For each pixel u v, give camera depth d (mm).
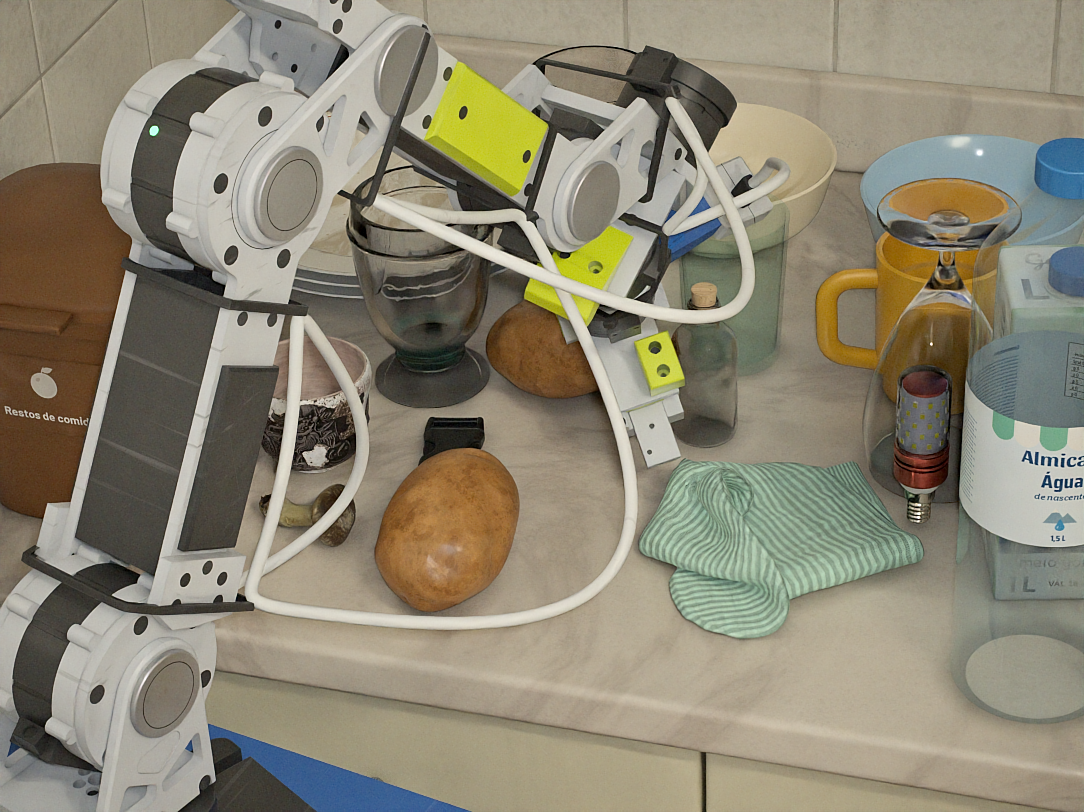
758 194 1347
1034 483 1255
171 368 1136
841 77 1803
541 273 1157
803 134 1774
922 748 1333
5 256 1440
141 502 1146
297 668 1429
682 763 1408
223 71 1120
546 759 1436
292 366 1148
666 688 1378
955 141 1746
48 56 1632
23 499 1521
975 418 1265
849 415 1583
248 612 1446
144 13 1763
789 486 1508
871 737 1340
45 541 1166
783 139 1788
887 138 1809
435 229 1152
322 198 1131
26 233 1454
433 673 1402
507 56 1861
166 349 1138
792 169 1786
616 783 1431
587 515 1508
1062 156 1201
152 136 1097
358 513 1519
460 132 1201
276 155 1096
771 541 1464
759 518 1482
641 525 1498
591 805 1445
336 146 1127
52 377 1454
